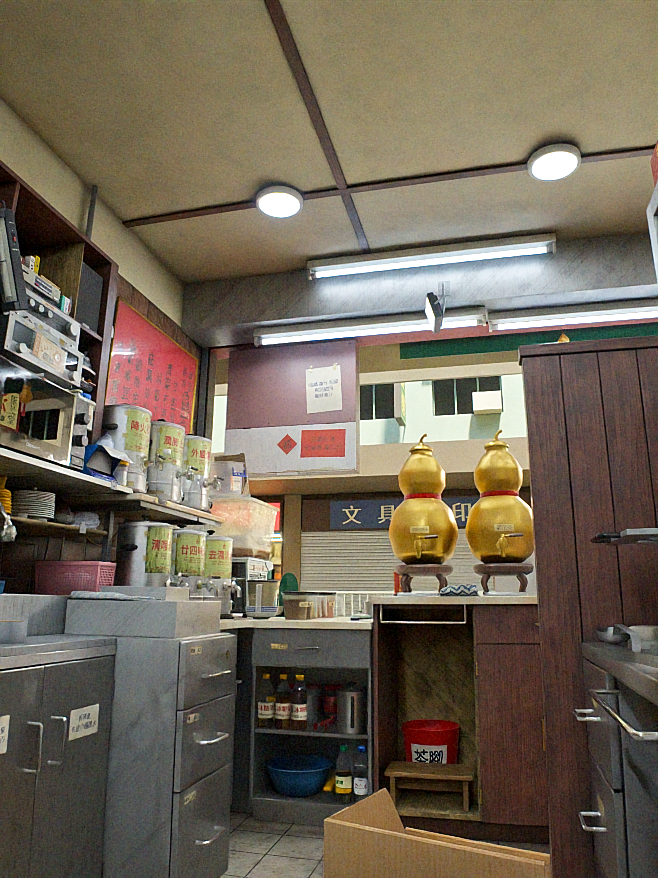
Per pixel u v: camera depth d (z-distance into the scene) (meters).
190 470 2.586
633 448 1.432
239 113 2.270
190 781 1.634
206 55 2.012
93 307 2.348
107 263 2.446
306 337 3.381
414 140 2.405
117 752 1.636
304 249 3.188
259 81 2.122
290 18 1.877
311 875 1.986
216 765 1.793
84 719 1.550
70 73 2.074
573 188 2.674
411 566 2.800
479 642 2.406
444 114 2.268
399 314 3.269
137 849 1.561
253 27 1.908
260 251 3.207
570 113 2.246
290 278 3.393
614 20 1.855
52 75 2.080
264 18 1.876
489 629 2.409
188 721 1.647
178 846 1.547
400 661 2.979
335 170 2.568
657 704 0.786
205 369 3.685
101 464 2.152
